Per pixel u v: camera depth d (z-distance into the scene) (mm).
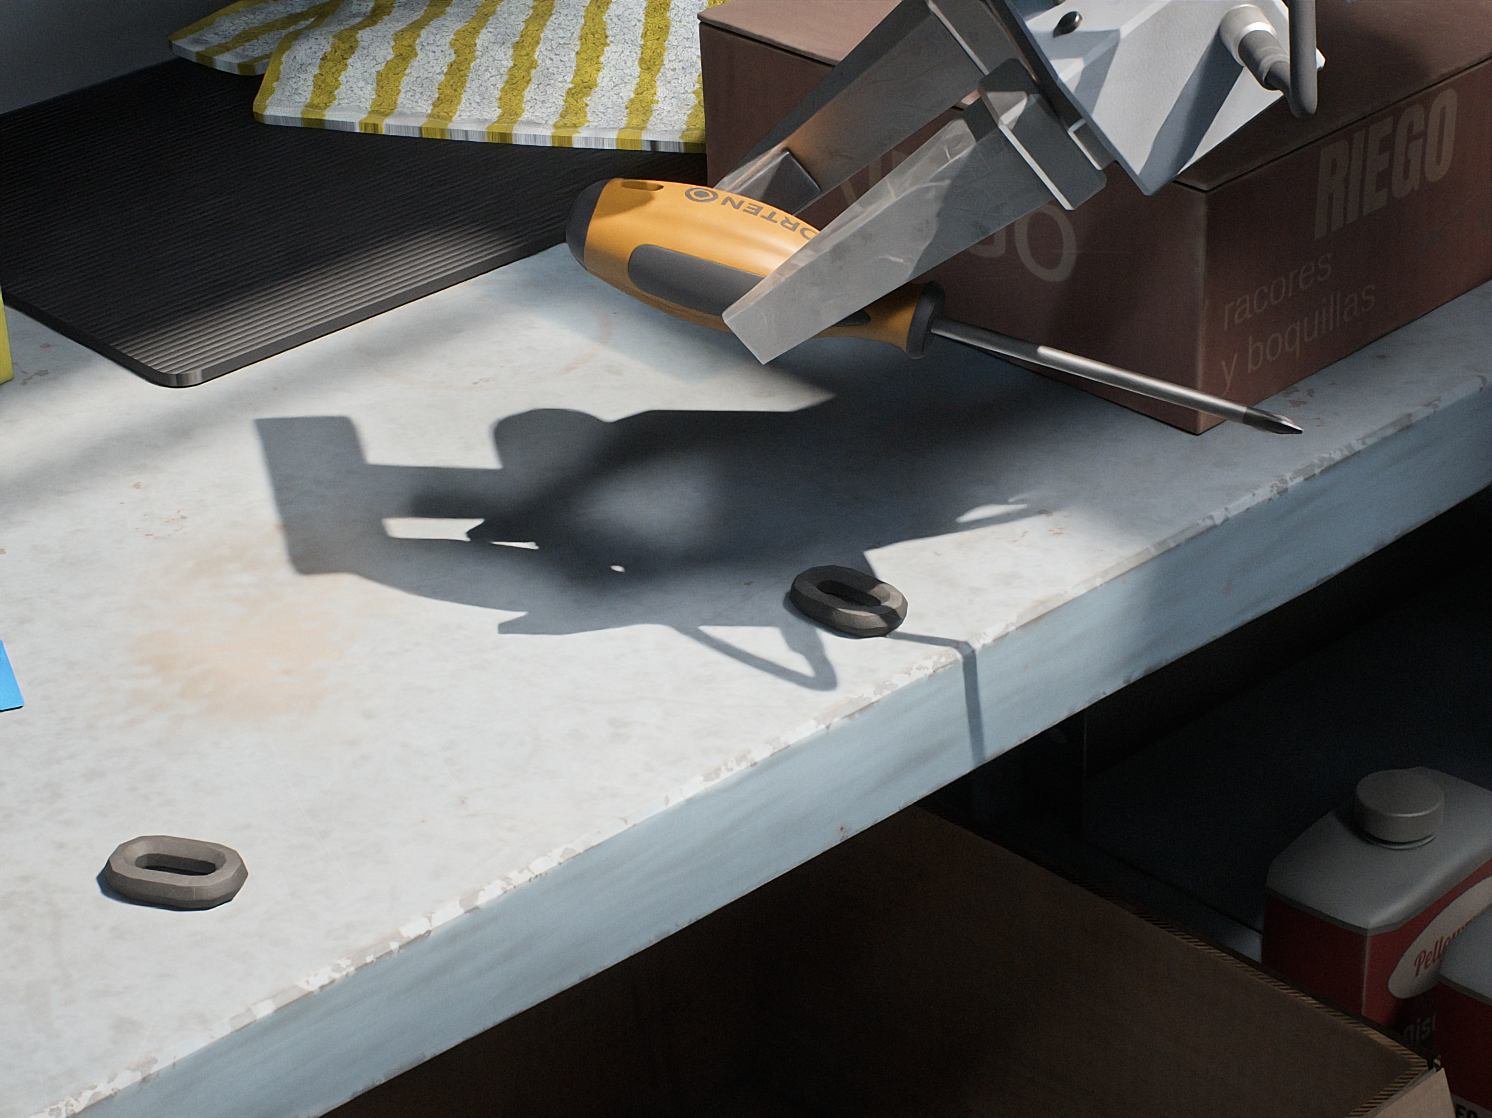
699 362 1132
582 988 1586
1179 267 1063
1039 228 1098
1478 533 2130
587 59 1292
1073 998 1510
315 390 1122
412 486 1067
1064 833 1863
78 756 945
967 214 902
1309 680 1986
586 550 1032
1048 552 1024
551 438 1091
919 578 1014
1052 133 885
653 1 1298
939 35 947
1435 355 1124
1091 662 1021
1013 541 1030
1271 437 1080
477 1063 1553
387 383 1125
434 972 883
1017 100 882
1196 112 879
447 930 882
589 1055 1603
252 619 1003
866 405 1104
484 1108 1565
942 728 986
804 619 996
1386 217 1115
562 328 1155
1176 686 1976
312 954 867
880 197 904
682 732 948
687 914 939
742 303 916
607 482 1066
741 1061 1682
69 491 1070
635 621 997
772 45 1151
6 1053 836
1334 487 1073
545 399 1113
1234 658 2004
